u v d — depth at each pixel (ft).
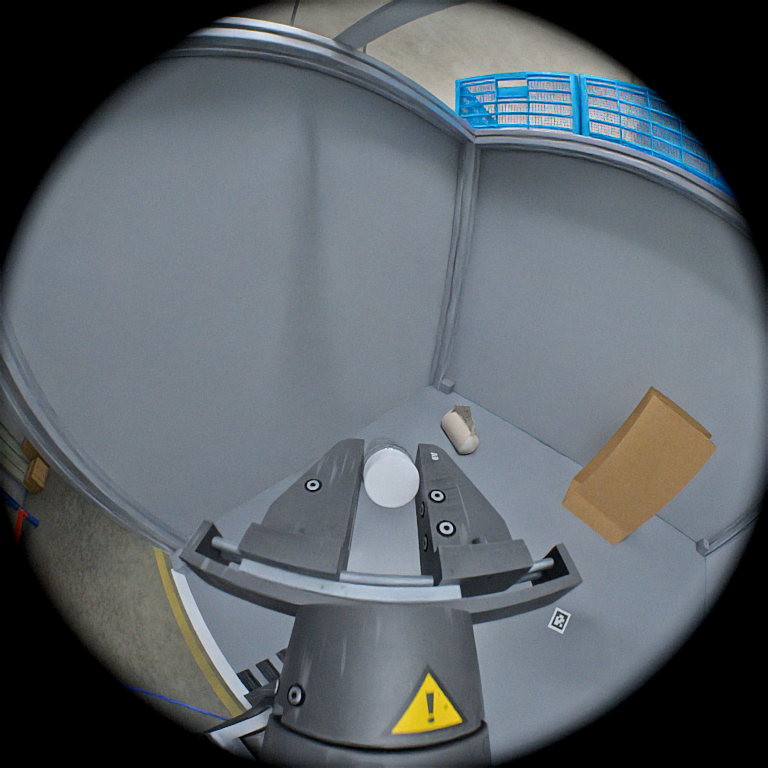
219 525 1.115
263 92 0.327
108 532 1.889
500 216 1.343
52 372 0.247
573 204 0.911
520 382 1.837
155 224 0.407
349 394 1.619
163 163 0.296
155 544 0.682
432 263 1.601
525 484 1.497
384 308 1.470
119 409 0.537
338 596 0.165
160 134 0.211
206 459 0.965
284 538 0.201
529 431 1.927
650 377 0.932
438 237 1.501
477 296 1.820
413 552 1.138
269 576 0.170
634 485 0.826
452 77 2.809
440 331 2.117
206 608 0.649
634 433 0.833
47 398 0.235
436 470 0.362
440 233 1.494
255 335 0.932
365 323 1.412
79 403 0.373
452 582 0.174
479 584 0.180
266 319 0.938
